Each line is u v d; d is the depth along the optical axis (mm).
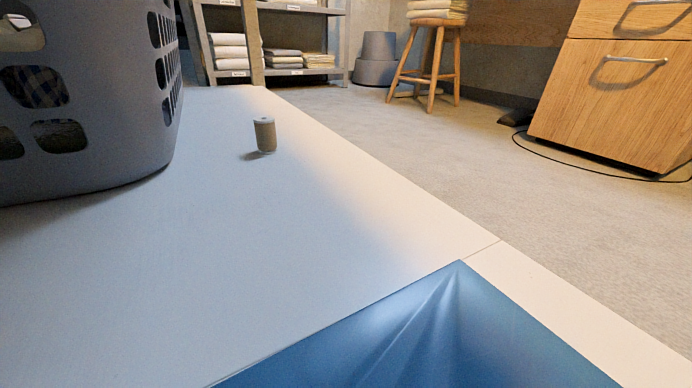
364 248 194
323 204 243
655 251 527
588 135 907
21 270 167
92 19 181
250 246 192
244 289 160
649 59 726
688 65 695
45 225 205
